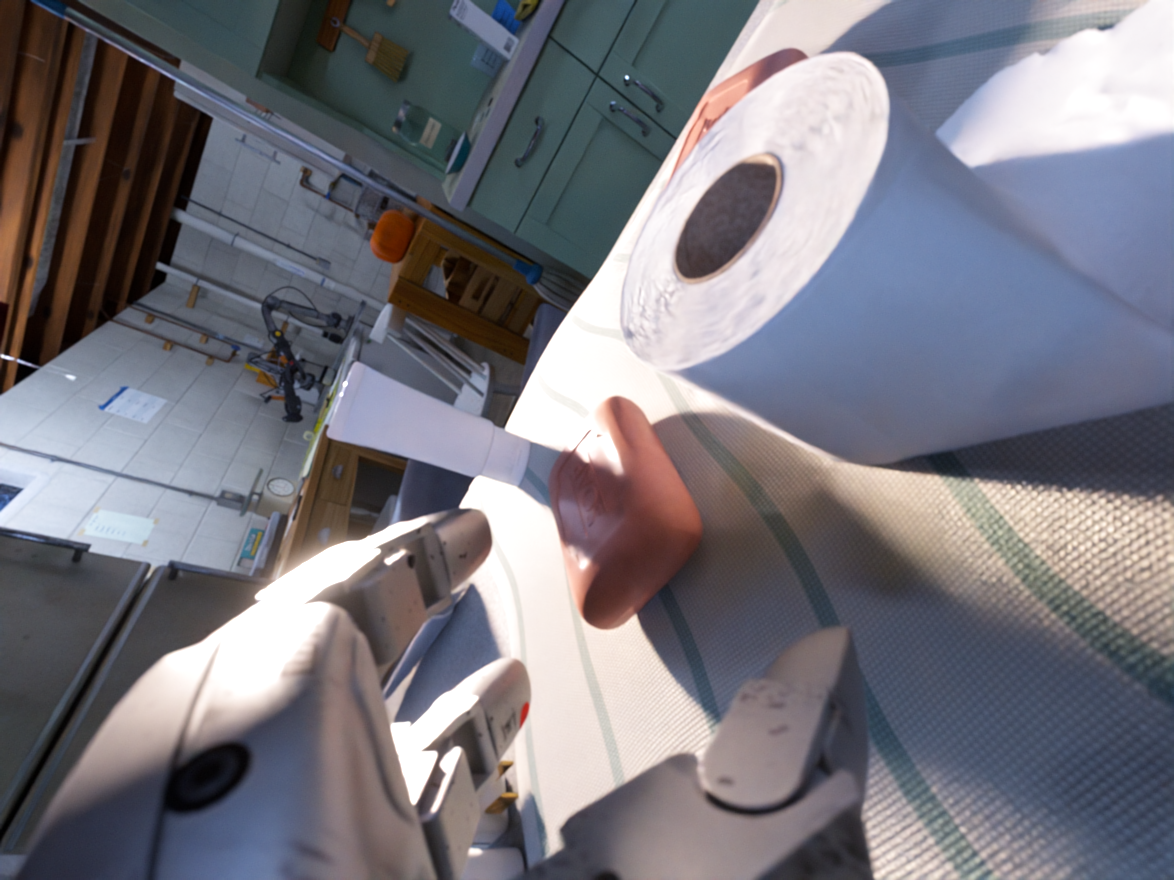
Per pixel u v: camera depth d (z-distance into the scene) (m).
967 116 0.161
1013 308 0.097
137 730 0.067
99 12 1.194
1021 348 0.101
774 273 0.104
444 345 1.954
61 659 1.195
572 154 1.240
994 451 0.125
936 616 0.122
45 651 1.191
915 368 0.108
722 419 0.206
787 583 0.158
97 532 2.258
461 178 1.184
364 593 0.117
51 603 1.276
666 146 1.283
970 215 0.094
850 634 0.107
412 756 0.142
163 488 2.623
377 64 1.352
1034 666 0.105
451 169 1.226
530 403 0.375
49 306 2.829
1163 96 0.121
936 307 0.099
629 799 0.074
